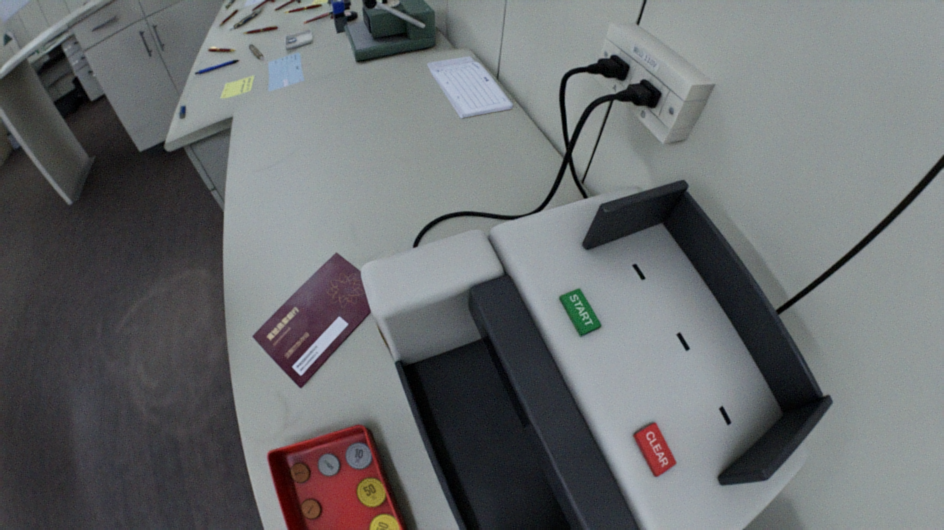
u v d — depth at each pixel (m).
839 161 0.186
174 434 0.905
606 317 0.237
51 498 0.607
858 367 0.197
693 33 0.269
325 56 0.764
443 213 0.467
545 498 0.273
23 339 0.916
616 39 0.320
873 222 0.170
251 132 0.544
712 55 0.261
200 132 0.619
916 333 0.143
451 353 0.340
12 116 0.814
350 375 0.350
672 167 0.361
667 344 0.228
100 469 0.757
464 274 0.248
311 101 0.592
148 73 1.232
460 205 0.476
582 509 0.172
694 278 0.258
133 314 1.108
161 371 1.012
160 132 1.508
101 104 1.991
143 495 0.761
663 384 0.213
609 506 0.173
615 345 0.226
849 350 0.205
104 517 0.664
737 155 0.278
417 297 0.238
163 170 1.545
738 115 0.262
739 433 0.194
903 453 0.145
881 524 0.151
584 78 0.445
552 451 0.190
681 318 0.239
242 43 0.832
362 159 0.513
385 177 0.496
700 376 0.216
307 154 0.516
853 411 0.201
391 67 0.661
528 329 0.229
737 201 0.294
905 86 0.116
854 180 0.178
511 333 0.227
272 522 0.261
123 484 0.758
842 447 0.211
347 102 0.591
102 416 0.866
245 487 0.863
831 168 0.194
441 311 0.259
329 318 0.377
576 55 0.441
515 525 0.260
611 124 0.431
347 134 0.543
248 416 0.314
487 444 0.297
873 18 0.117
